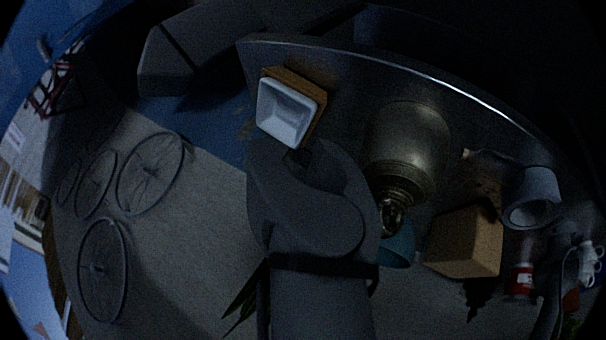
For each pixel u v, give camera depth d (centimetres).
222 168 80.4
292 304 8.3
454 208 28.8
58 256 48.9
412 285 49.0
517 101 43.5
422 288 47.7
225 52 87.2
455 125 18.0
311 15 86.0
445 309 41.4
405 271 52.1
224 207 70.1
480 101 14.0
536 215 13.4
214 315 47.6
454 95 15.5
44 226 64.3
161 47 61.9
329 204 11.5
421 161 16.2
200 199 72.6
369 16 59.1
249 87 32.1
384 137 18.8
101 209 71.3
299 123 30.1
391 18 55.2
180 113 107.7
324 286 8.6
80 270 48.5
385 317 44.6
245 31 92.9
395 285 50.1
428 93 17.4
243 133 91.0
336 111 27.2
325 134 32.7
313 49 20.5
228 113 101.0
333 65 21.2
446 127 18.2
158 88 76.8
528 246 20.7
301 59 22.6
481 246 19.7
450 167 23.0
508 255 27.5
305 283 8.9
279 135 31.8
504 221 17.4
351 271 8.6
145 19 120.3
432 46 54.9
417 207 35.2
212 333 43.7
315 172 18.5
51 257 49.5
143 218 68.3
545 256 17.3
